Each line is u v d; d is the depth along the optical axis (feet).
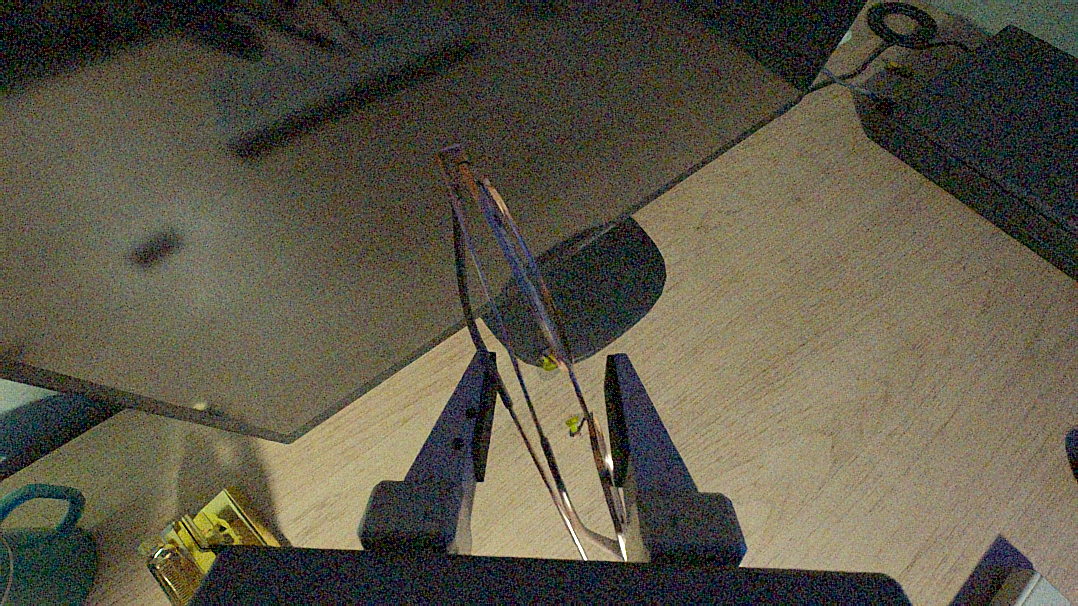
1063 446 1.281
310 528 1.189
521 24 0.512
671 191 1.686
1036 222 1.500
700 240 1.590
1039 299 1.487
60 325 0.436
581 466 1.258
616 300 1.431
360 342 0.822
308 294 0.631
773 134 1.815
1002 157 1.547
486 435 0.356
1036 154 1.553
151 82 0.337
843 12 1.086
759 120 1.301
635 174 1.033
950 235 1.599
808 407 1.330
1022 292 1.499
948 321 1.452
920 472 1.251
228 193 0.443
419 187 0.609
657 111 0.871
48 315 0.422
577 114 0.712
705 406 1.331
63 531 1.117
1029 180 1.503
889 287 1.507
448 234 0.738
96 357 0.490
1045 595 1.069
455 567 0.217
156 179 0.391
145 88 0.338
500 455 1.270
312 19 0.374
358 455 1.270
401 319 0.854
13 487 1.234
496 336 1.395
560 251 1.098
